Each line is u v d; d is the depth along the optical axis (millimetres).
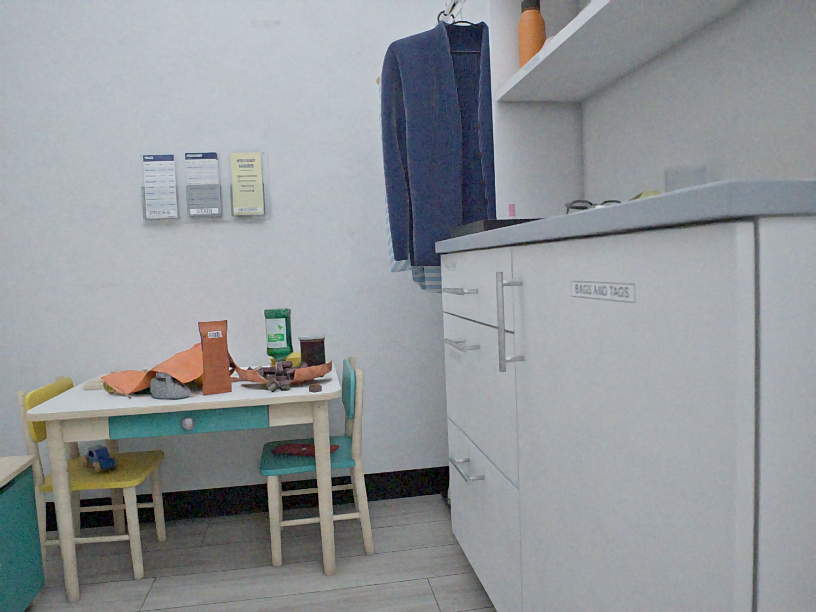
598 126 1575
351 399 1736
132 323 2044
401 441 2220
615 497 739
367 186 2147
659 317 625
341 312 2158
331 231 2136
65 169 1981
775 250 509
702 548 570
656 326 631
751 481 520
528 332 1009
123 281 2031
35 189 1969
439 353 2224
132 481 1657
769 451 519
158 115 2019
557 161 1664
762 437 517
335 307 2153
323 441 1646
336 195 2131
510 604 1185
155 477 1909
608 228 697
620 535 730
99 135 1992
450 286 1546
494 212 1764
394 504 2166
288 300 2125
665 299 612
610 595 762
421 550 1803
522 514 1087
